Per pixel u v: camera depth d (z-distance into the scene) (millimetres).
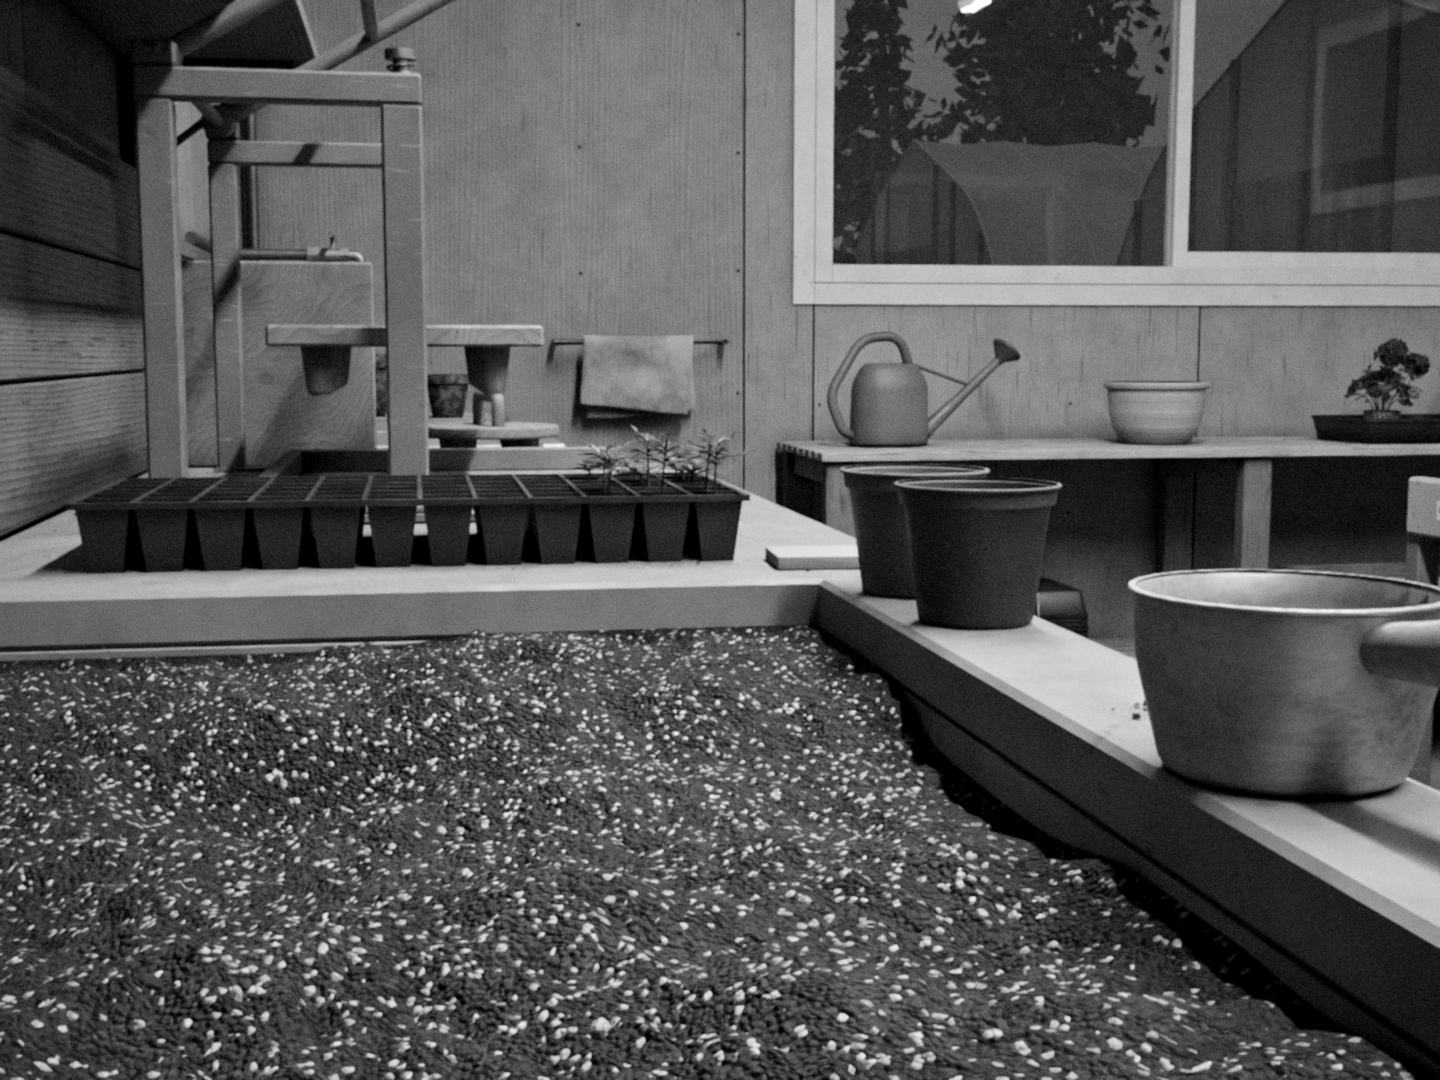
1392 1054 560
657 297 4480
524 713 1079
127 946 707
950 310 4610
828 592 1341
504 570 1425
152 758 1035
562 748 1042
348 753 1057
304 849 879
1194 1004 614
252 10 1770
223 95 1724
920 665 1098
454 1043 617
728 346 4523
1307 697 684
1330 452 4247
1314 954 620
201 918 740
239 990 648
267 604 1309
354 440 2659
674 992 631
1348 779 696
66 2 2110
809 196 4510
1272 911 650
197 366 2610
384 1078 597
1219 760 708
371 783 1042
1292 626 680
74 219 2040
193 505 1399
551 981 658
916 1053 560
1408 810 689
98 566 1404
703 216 4477
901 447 4254
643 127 4429
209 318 2606
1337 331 4795
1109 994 614
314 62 2291
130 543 1428
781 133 4488
